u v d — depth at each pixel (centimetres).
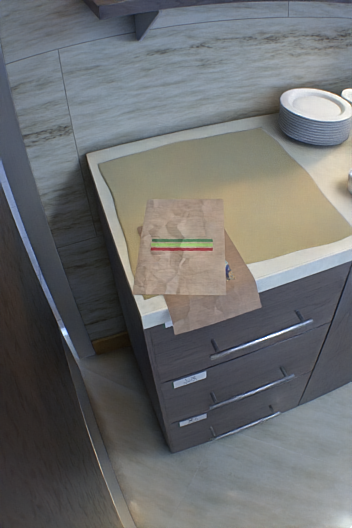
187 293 75.7
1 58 82.6
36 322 94.0
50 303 189.9
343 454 136.8
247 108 117.2
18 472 38.5
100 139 108.5
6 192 249.6
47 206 116.6
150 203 92.8
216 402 106.4
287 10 97.9
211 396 107.9
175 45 96.8
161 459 140.5
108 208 92.8
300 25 102.3
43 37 83.5
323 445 140.3
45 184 111.6
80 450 86.6
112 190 96.9
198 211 90.3
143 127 110.6
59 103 97.1
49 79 91.7
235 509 126.3
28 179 108.1
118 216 90.7
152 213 90.6
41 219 118.5
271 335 89.8
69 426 85.8
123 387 160.9
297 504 125.5
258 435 145.3
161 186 97.1
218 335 90.0
